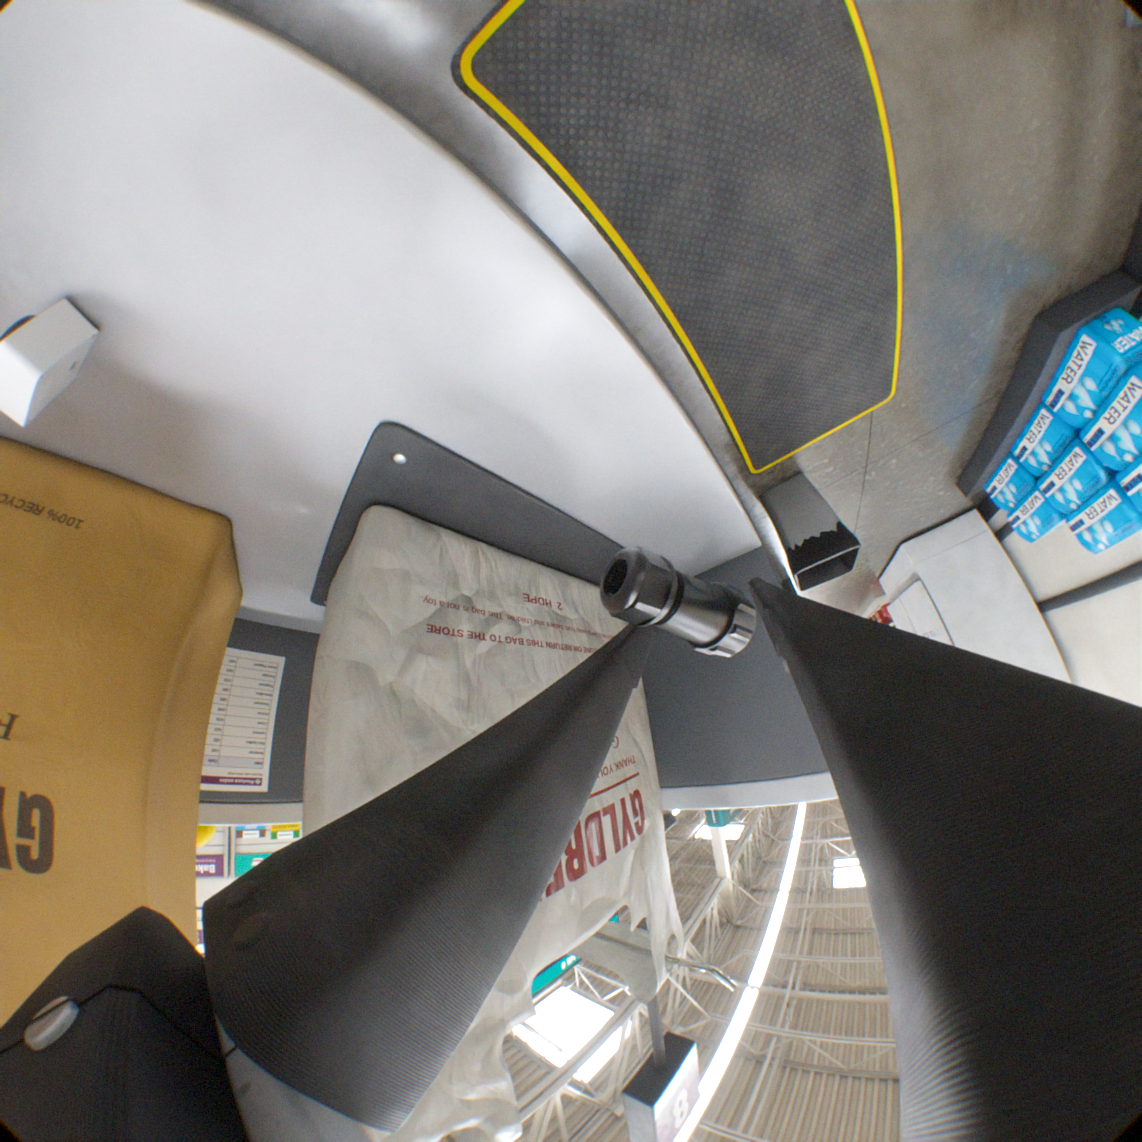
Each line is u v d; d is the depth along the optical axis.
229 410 0.107
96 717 0.070
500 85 0.183
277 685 0.333
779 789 0.237
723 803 0.267
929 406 0.716
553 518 0.228
